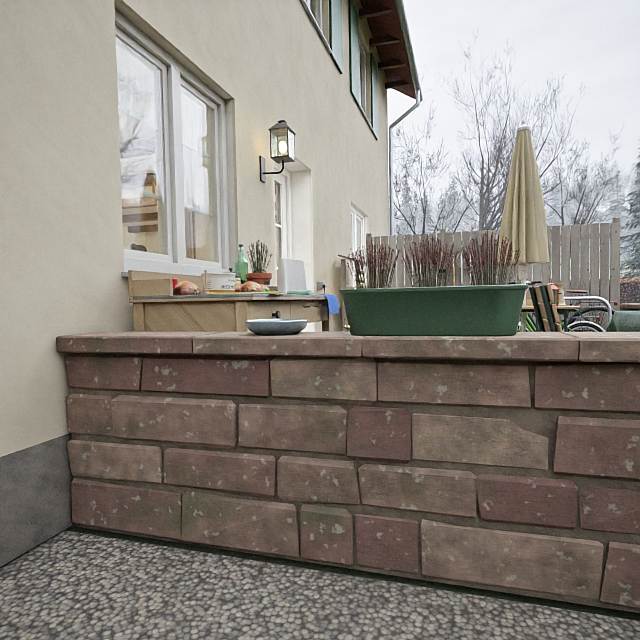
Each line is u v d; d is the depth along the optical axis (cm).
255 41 335.4
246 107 320.6
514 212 435.4
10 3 153.0
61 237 171.8
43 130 164.7
